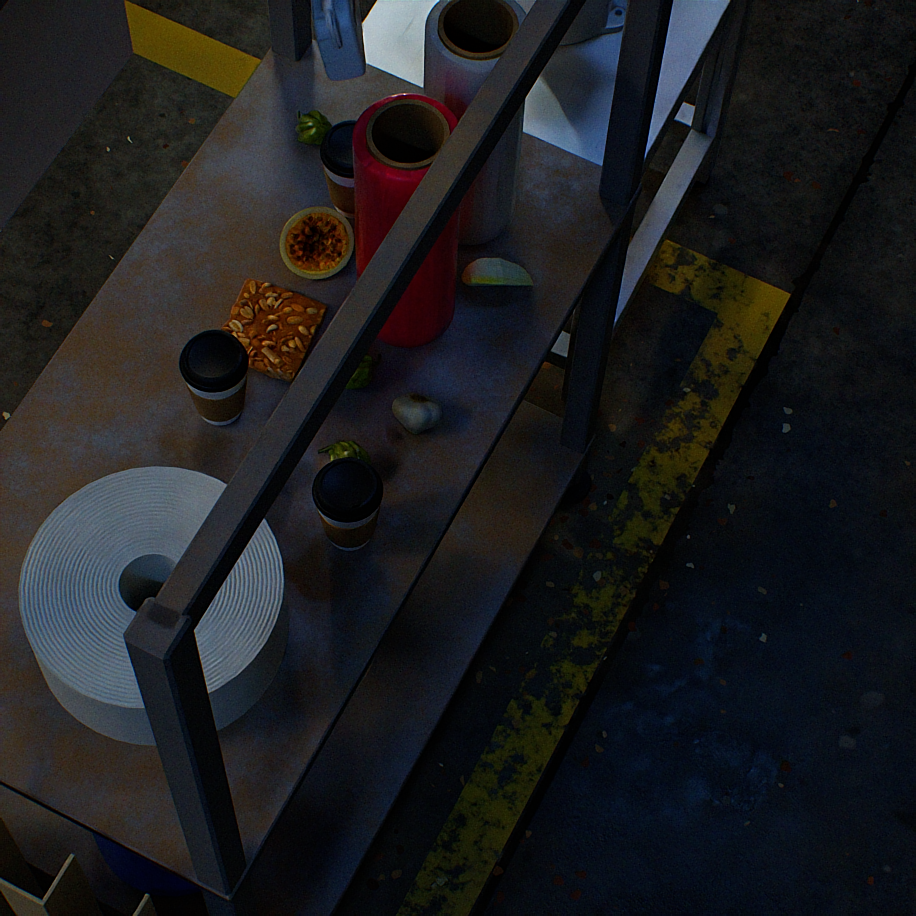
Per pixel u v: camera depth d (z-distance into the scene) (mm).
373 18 2547
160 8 3224
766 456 2907
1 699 1949
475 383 2120
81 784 1914
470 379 2122
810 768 2702
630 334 2989
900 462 2910
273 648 1917
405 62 2519
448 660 2602
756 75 3207
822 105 3185
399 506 2054
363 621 1997
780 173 3125
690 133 2983
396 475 2069
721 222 3082
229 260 2176
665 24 1981
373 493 1939
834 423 2935
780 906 2618
